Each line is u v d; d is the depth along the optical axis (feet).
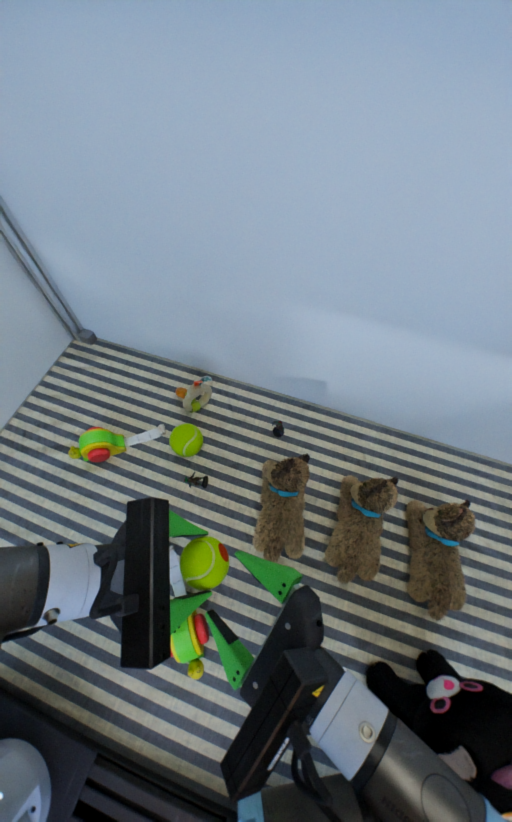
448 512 1.485
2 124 1.129
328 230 1.074
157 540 0.773
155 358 2.286
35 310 1.960
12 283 1.748
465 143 0.751
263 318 1.571
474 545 1.659
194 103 0.882
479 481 1.840
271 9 0.668
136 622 0.687
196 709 1.316
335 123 0.813
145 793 1.088
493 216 0.861
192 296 1.613
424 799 0.589
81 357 2.286
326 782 0.813
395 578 1.581
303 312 1.443
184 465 1.881
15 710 1.188
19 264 1.739
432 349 1.358
